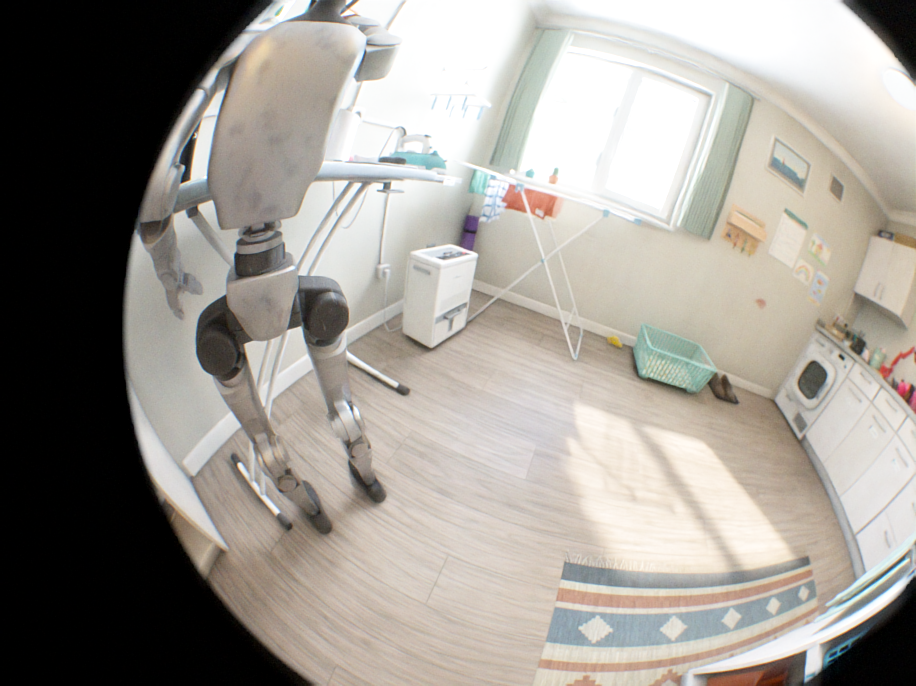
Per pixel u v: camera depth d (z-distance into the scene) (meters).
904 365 0.873
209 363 0.150
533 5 0.956
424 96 0.904
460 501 0.745
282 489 0.312
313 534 0.396
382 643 0.212
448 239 1.885
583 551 0.696
